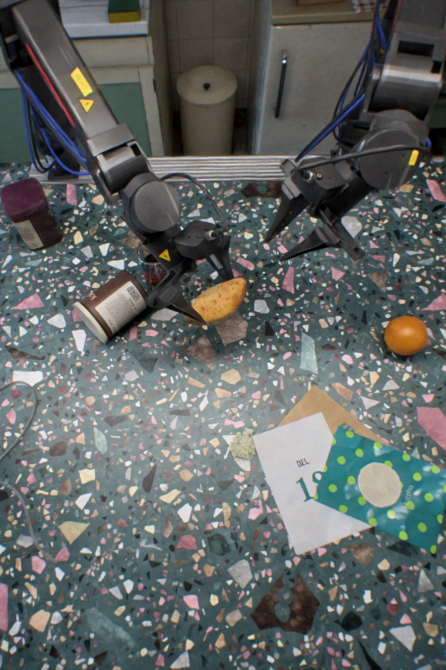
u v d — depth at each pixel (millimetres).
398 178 476
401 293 853
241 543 689
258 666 623
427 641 625
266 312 851
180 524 705
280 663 623
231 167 978
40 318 870
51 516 719
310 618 643
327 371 796
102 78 1491
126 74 1478
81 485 737
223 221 531
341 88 1457
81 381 812
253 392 787
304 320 840
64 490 735
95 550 695
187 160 994
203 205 964
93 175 609
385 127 479
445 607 640
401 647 624
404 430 747
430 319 827
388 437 743
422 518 689
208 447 752
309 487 716
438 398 766
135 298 797
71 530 709
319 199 505
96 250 930
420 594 649
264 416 769
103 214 968
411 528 684
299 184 511
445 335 813
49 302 884
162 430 768
